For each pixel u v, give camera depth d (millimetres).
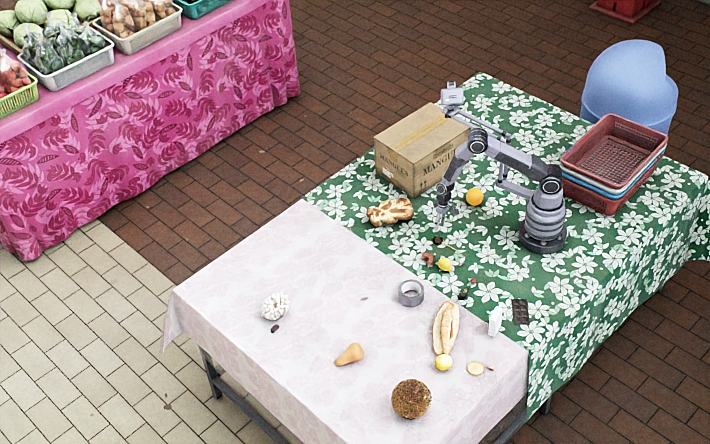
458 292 3452
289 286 3533
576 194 3766
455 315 3309
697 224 4070
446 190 3476
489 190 3885
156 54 4789
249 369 3362
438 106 4371
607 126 3940
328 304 3449
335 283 3529
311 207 3876
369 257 3626
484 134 3294
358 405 3094
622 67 4149
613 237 3625
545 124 4209
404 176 3836
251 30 5246
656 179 3870
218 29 5048
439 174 3906
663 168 3921
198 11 4961
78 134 4679
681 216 3827
